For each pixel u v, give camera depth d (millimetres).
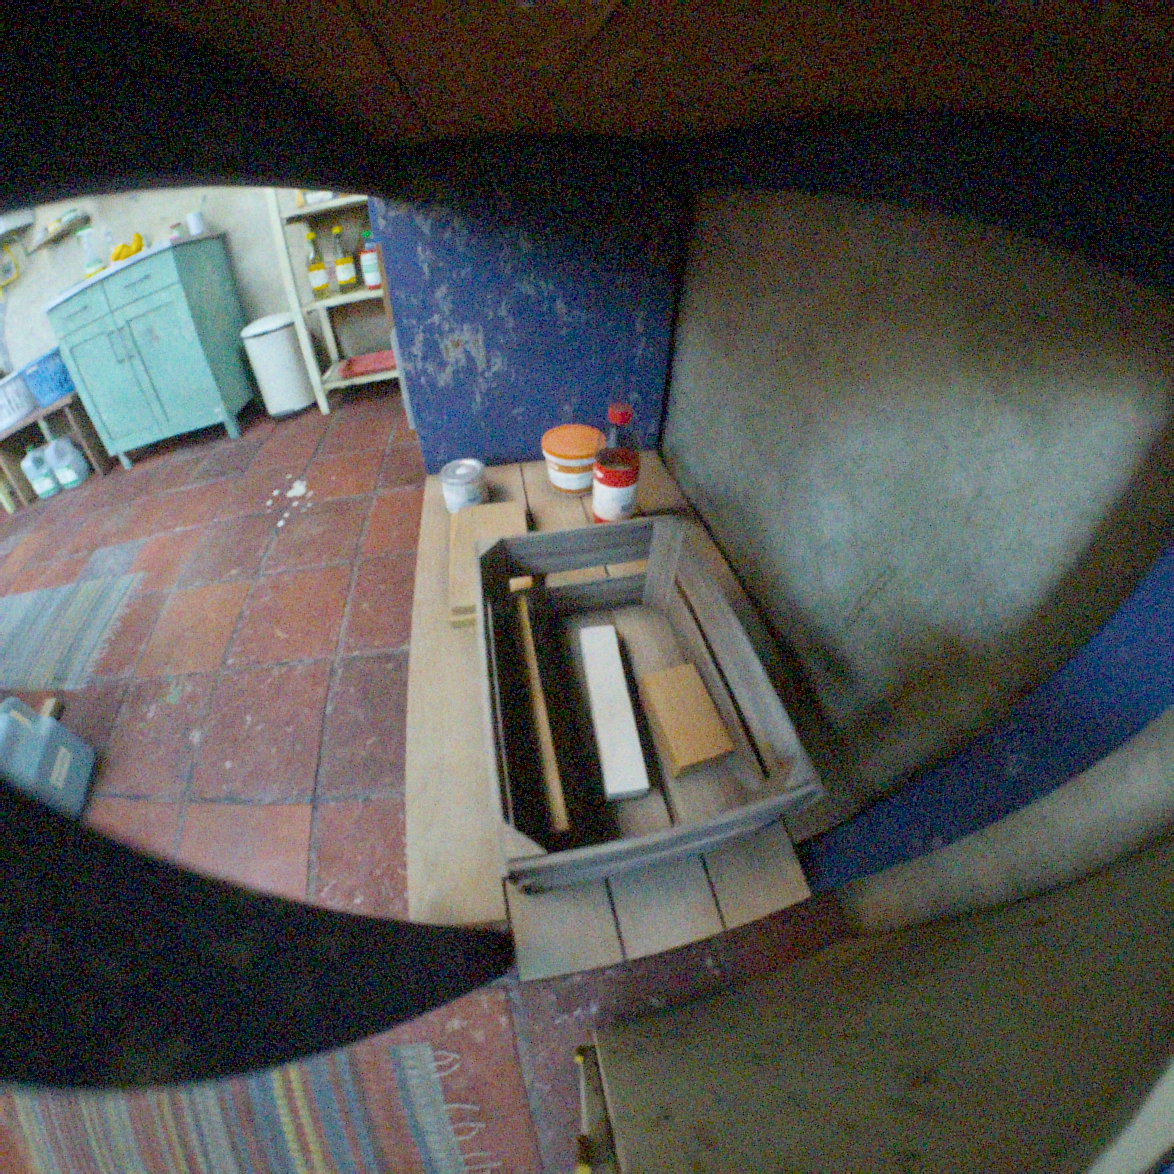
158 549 1063
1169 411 114
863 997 220
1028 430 231
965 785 243
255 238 1348
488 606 524
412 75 220
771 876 382
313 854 546
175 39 61
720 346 686
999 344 237
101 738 615
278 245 1175
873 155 244
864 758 465
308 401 1711
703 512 872
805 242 424
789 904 358
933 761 354
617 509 711
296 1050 80
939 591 347
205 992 61
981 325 248
